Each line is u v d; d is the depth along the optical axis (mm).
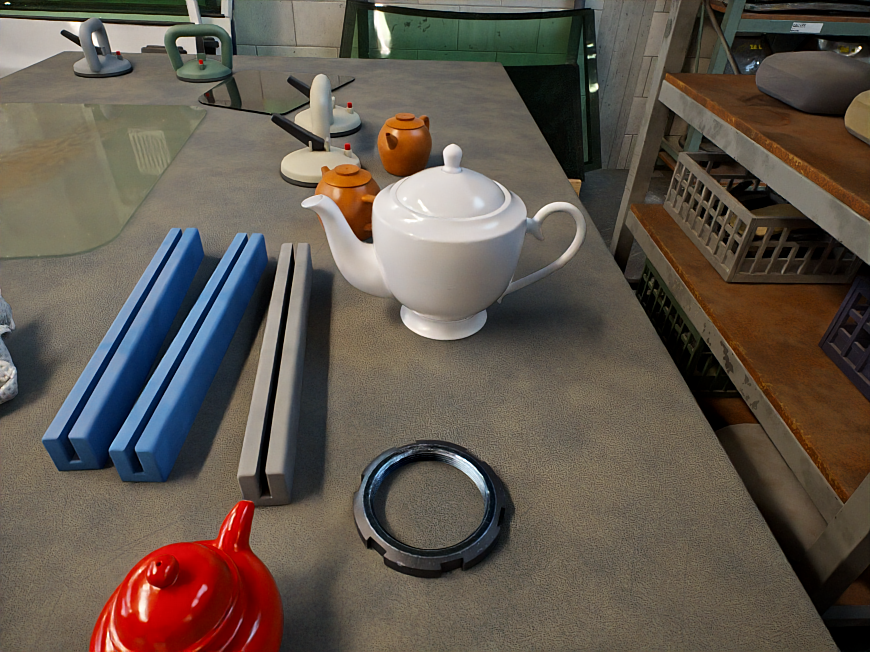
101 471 388
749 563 348
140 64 1318
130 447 370
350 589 327
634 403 459
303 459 402
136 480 380
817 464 891
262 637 257
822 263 1266
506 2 2683
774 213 1367
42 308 538
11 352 485
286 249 575
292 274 575
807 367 1063
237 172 818
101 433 389
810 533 1133
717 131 1182
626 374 487
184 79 1205
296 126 782
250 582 273
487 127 1021
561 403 456
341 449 411
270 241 657
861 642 1143
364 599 323
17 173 780
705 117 1231
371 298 569
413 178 469
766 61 1241
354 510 358
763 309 1216
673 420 445
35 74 1219
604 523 368
